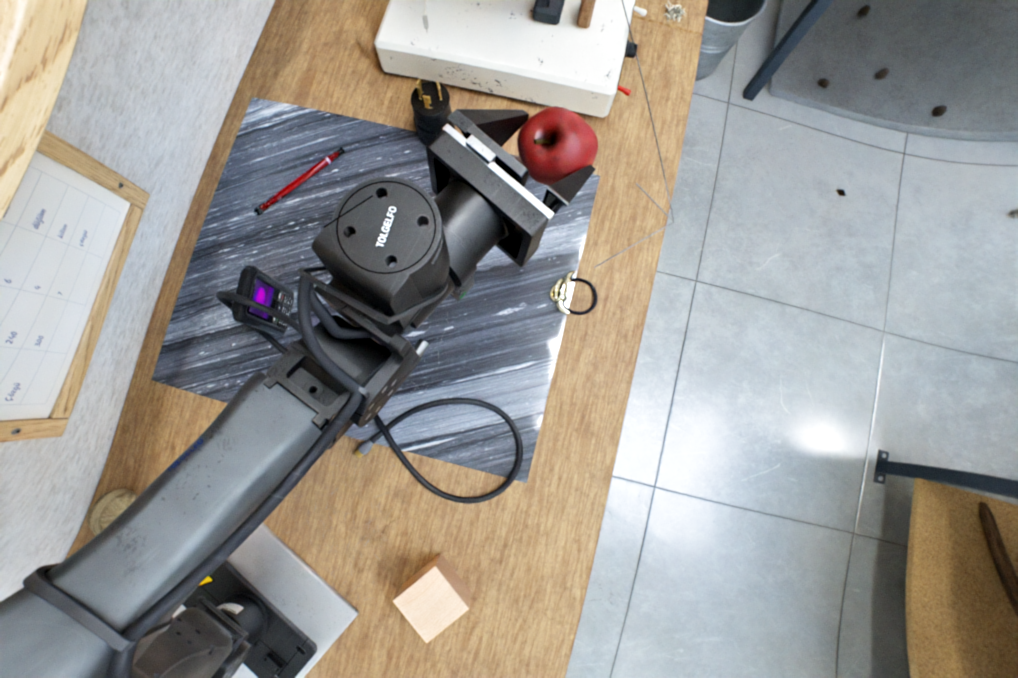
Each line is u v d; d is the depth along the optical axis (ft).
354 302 0.962
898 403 4.824
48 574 0.793
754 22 5.452
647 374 4.849
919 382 4.857
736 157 5.193
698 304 4.956
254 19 2.392
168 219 2.206
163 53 1.916
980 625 4.048
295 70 2.428
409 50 2.200
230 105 2.399
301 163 2.349
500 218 1.228
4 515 1.815
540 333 2.238
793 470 4.723
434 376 2.206
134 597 0.793
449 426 2.174
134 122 1.865
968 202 5.147
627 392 2.206
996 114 5.271
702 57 4.881
